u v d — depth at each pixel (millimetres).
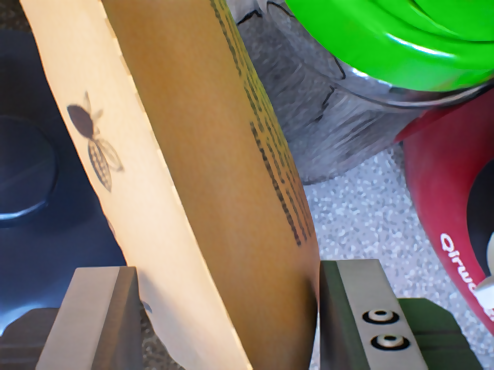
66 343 103
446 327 115
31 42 347
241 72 134
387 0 273
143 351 427
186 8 126
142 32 117
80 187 337
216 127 121
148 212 119
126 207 123
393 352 99
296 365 119
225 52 130
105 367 98
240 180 122
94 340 104
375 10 275
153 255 122
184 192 111
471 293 435
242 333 109
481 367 105
